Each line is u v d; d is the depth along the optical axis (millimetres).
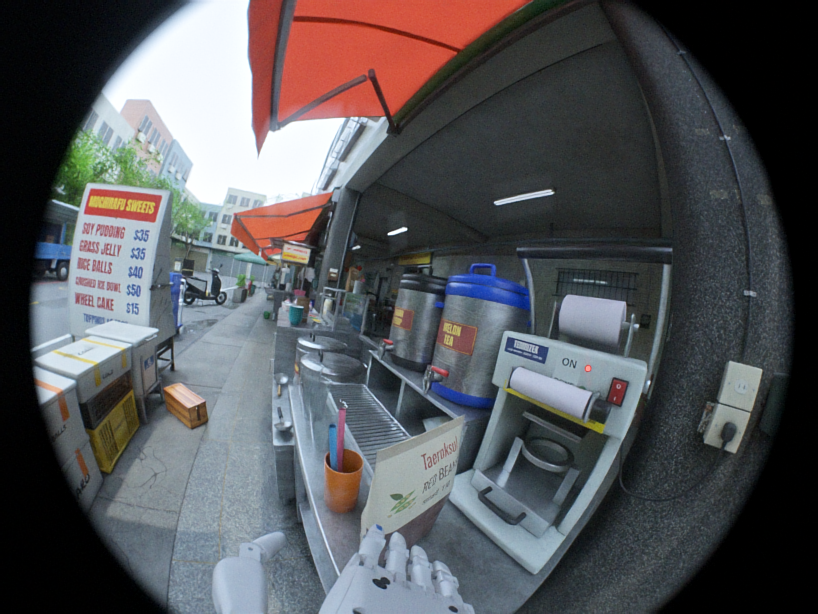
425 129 1926
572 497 354
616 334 325
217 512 634
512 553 237
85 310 686
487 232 5469
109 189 663
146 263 1027
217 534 524
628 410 217
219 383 1808
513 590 176
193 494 646
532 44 716
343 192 3660
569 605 249
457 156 2717
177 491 600
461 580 204
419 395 723
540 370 350
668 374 315
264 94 786
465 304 544
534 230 4502
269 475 1035
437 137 2391
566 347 318
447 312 595
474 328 526
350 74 988
